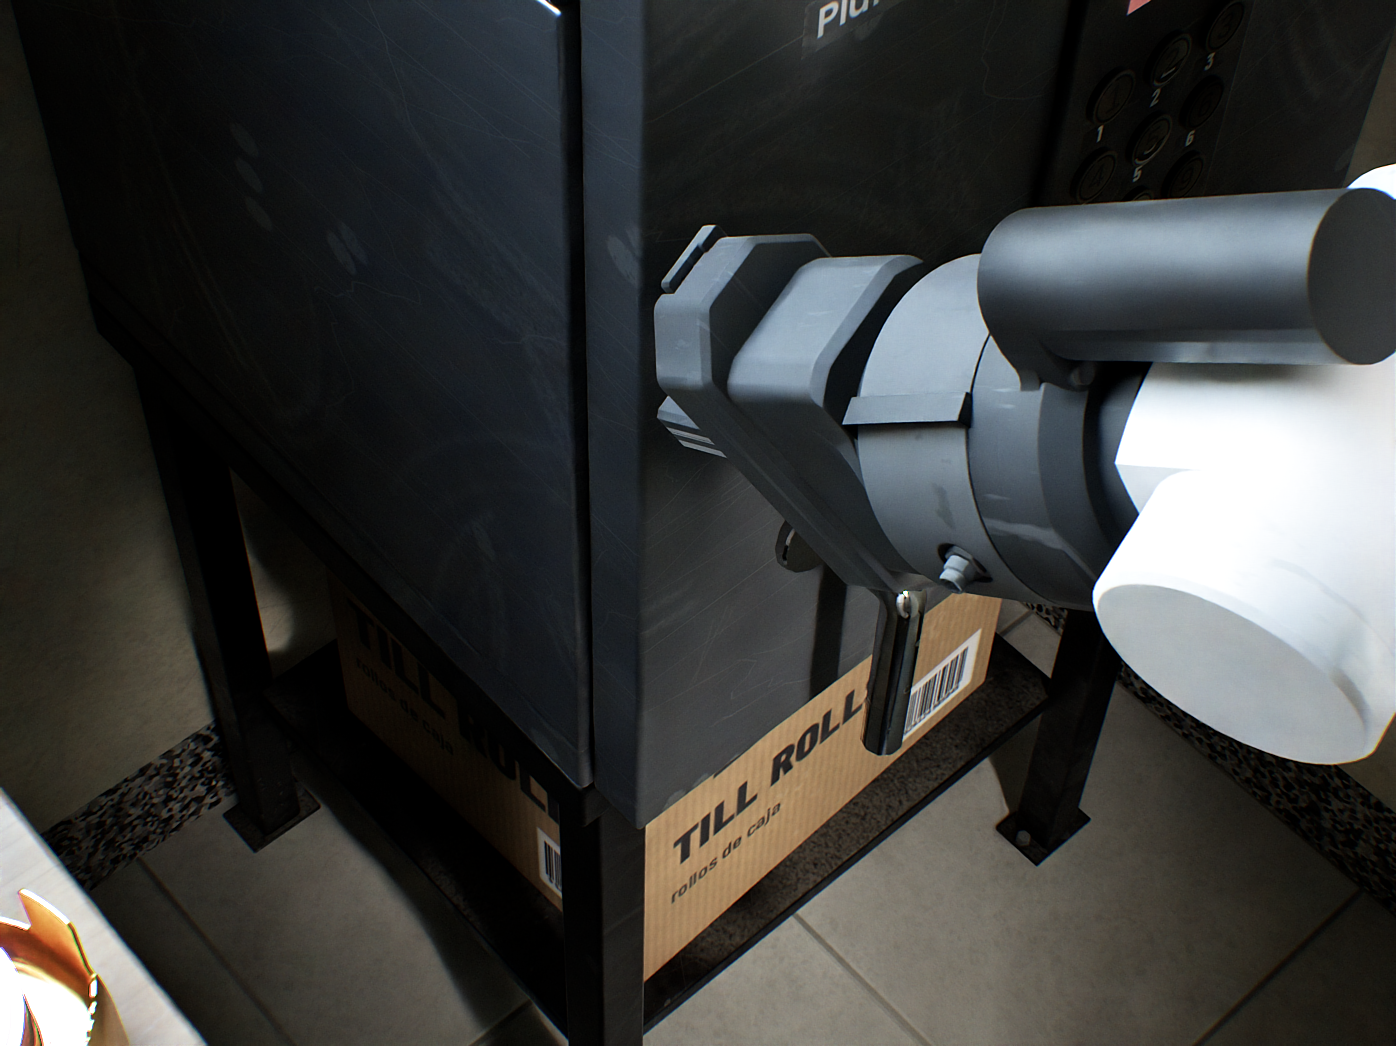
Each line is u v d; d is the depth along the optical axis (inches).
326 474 39.00
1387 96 44.76
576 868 41.12
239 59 32.53
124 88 36.81
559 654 34.94
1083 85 31.21
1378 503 17.63
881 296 22.98
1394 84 44.47
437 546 36.62
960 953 57.68
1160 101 33.14
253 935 57.51
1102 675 53.75
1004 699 55.28
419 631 39.57
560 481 31.51
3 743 52.00
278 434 39.88
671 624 33.04
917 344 21.62
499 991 56.70
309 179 32.83
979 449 20.65
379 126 30.06
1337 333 17.05
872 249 30.40
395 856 59.05
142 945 57.26
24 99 41.03
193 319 40.21
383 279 32.64
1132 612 18.48
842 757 51.15
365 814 53.16
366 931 57.66
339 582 50.03
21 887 25.52
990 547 21.11
